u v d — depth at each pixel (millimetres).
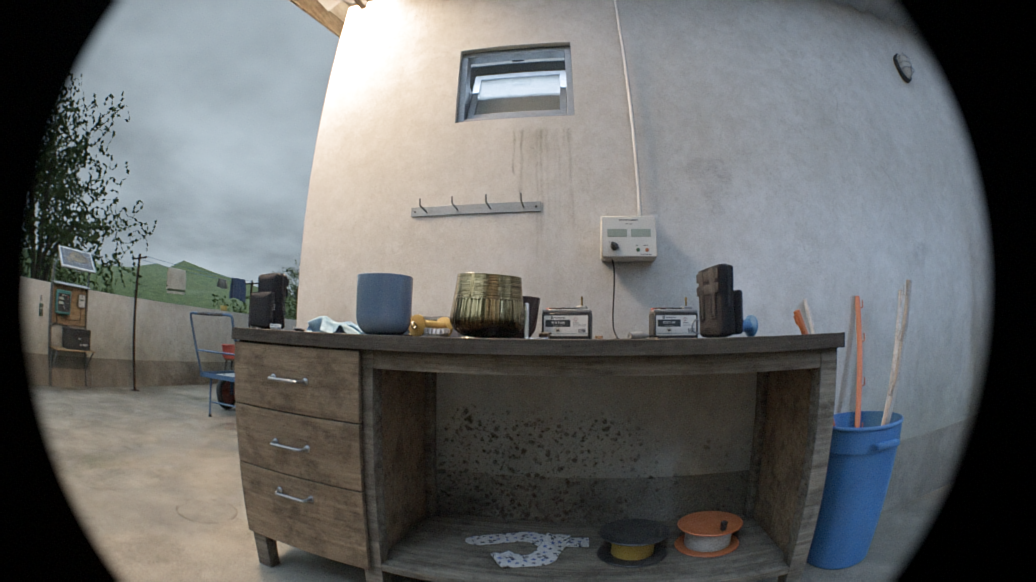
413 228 1792
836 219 1471
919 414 1261
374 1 2028
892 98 1438
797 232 1504
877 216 1425
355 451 1127
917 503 1132
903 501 1208
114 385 3696
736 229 1557
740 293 1025
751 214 1551
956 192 1303
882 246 1407
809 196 1507
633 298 1603
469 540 1339
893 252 1390
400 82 1904
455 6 1917
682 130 1640
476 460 1633
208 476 1920
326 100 1977
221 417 3527
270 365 1209
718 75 1636
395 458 1331
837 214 1472
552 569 1128
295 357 1195
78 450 1484
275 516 1153
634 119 1682
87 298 3329
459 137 1807
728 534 1125
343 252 1840
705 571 996
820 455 914
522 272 1689
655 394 1545
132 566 779
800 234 1501
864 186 1451
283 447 1127
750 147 1578
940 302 1294
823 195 1493
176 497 1496
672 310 1349
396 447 1345
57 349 2587
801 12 1583
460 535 1383
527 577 1078
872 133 1458
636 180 1626
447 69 1866
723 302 1020
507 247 1711
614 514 1511
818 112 1528
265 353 1218
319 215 1889
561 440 1586
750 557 1015
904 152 1407
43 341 2559
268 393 1201
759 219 1542
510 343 1081
